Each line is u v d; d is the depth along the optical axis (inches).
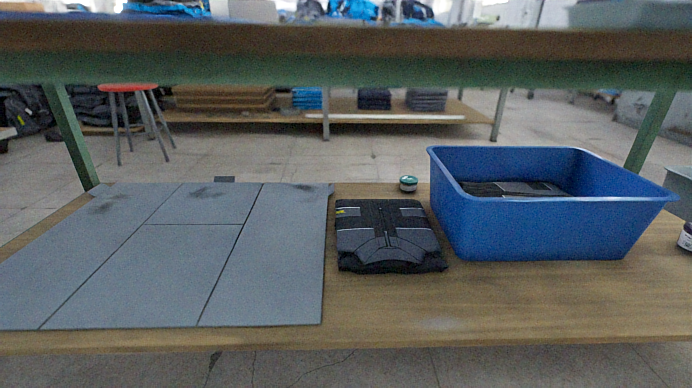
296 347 24.69
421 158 84.72
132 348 24.07
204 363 32.21
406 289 29.68
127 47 13.30
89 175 46.62
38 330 25.03
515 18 235.90
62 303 27.31
